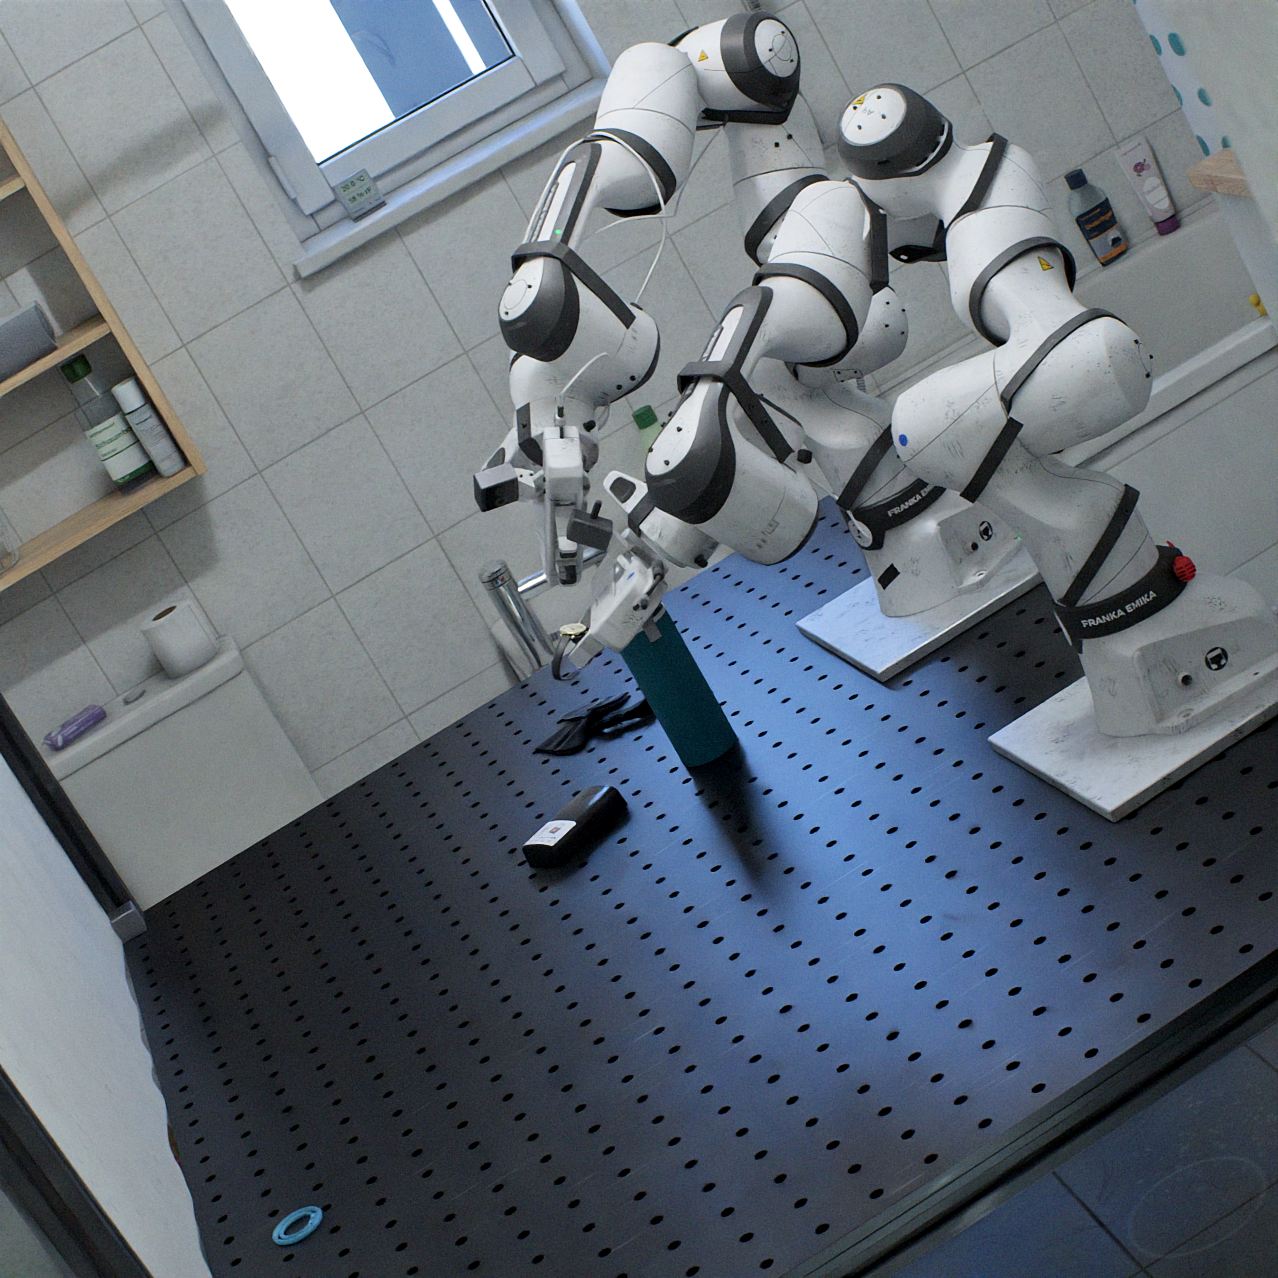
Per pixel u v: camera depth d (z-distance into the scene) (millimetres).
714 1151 2173
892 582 3001
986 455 2357
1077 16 4456
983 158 2480
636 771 3033
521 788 3168
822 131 4335
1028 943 2225
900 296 4496
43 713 4311
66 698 4315
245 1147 2632
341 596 4386
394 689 4443
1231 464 3898
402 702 4452
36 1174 1791
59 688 4308
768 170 2906
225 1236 2470
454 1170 2369
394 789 3394
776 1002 2358
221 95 4325
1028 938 2232
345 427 4324
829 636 3070
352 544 4371
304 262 4209
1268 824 2196
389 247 4273
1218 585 2433
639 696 3252
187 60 4128
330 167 4374
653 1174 2188
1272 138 701
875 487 2953
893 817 2583
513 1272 2152
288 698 4404
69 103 4099
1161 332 4539
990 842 2430
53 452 4219
